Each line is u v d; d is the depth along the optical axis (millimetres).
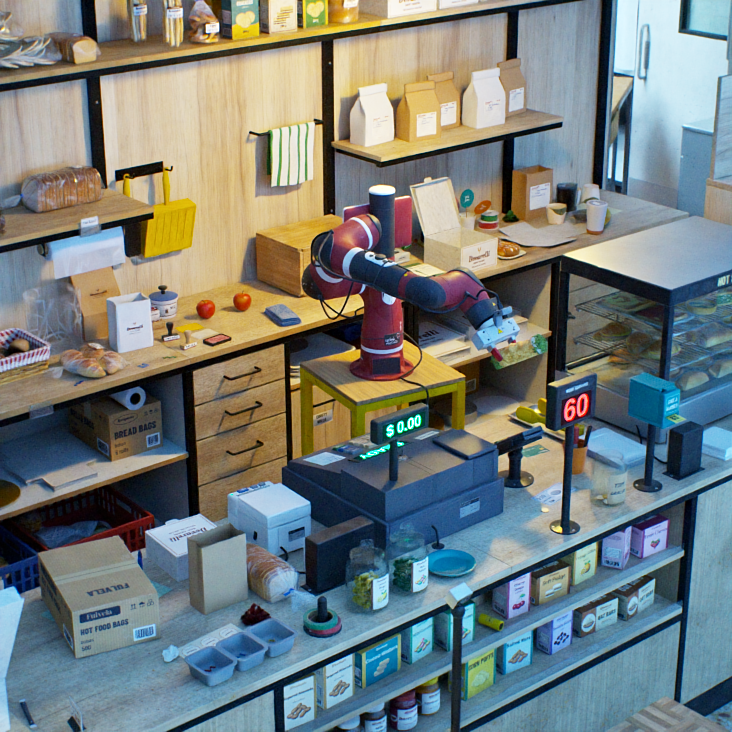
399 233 5002
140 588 3555
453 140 5958
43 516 5596
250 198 5808
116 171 5393
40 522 5378
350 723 3776
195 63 5479
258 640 3503
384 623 3642
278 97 5756
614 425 4664
